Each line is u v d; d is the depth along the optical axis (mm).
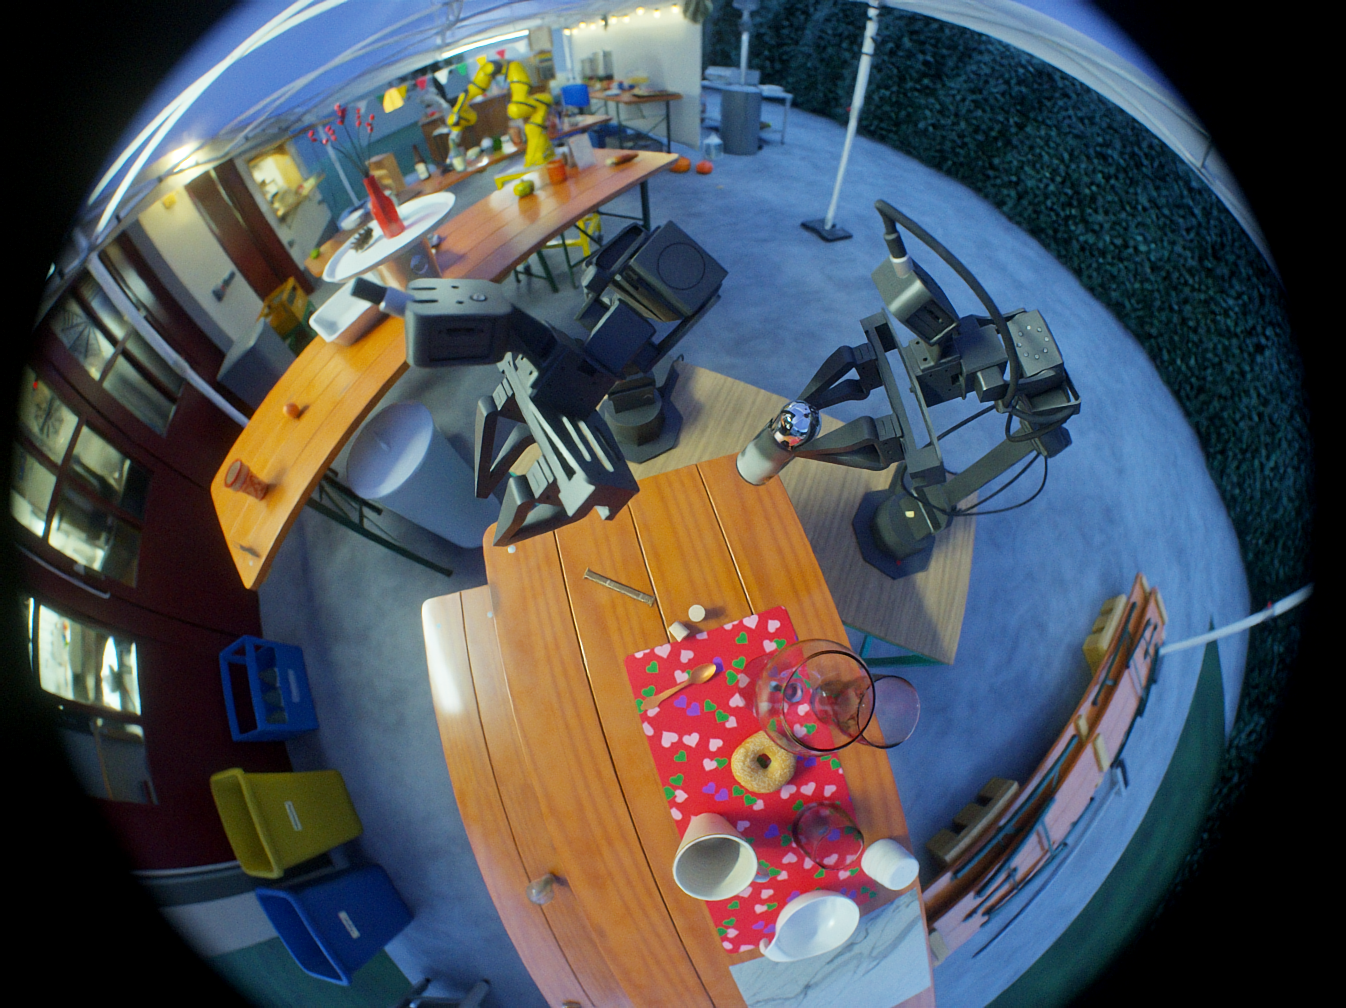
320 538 1405
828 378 280
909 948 241
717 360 1718
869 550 725
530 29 2090
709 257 178
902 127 3482
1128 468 1415
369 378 754
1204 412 1317
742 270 2039
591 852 377
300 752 969
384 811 917
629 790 419
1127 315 2169
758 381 1659
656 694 473
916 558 711
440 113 2658
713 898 267
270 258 1914
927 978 186
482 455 252
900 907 292
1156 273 1338
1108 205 1464
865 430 238
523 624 517
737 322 1831
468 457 1546
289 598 1275
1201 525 1135
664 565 549
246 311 1458
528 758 436
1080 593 1146
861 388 297
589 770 431
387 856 824
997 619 1160
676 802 409
